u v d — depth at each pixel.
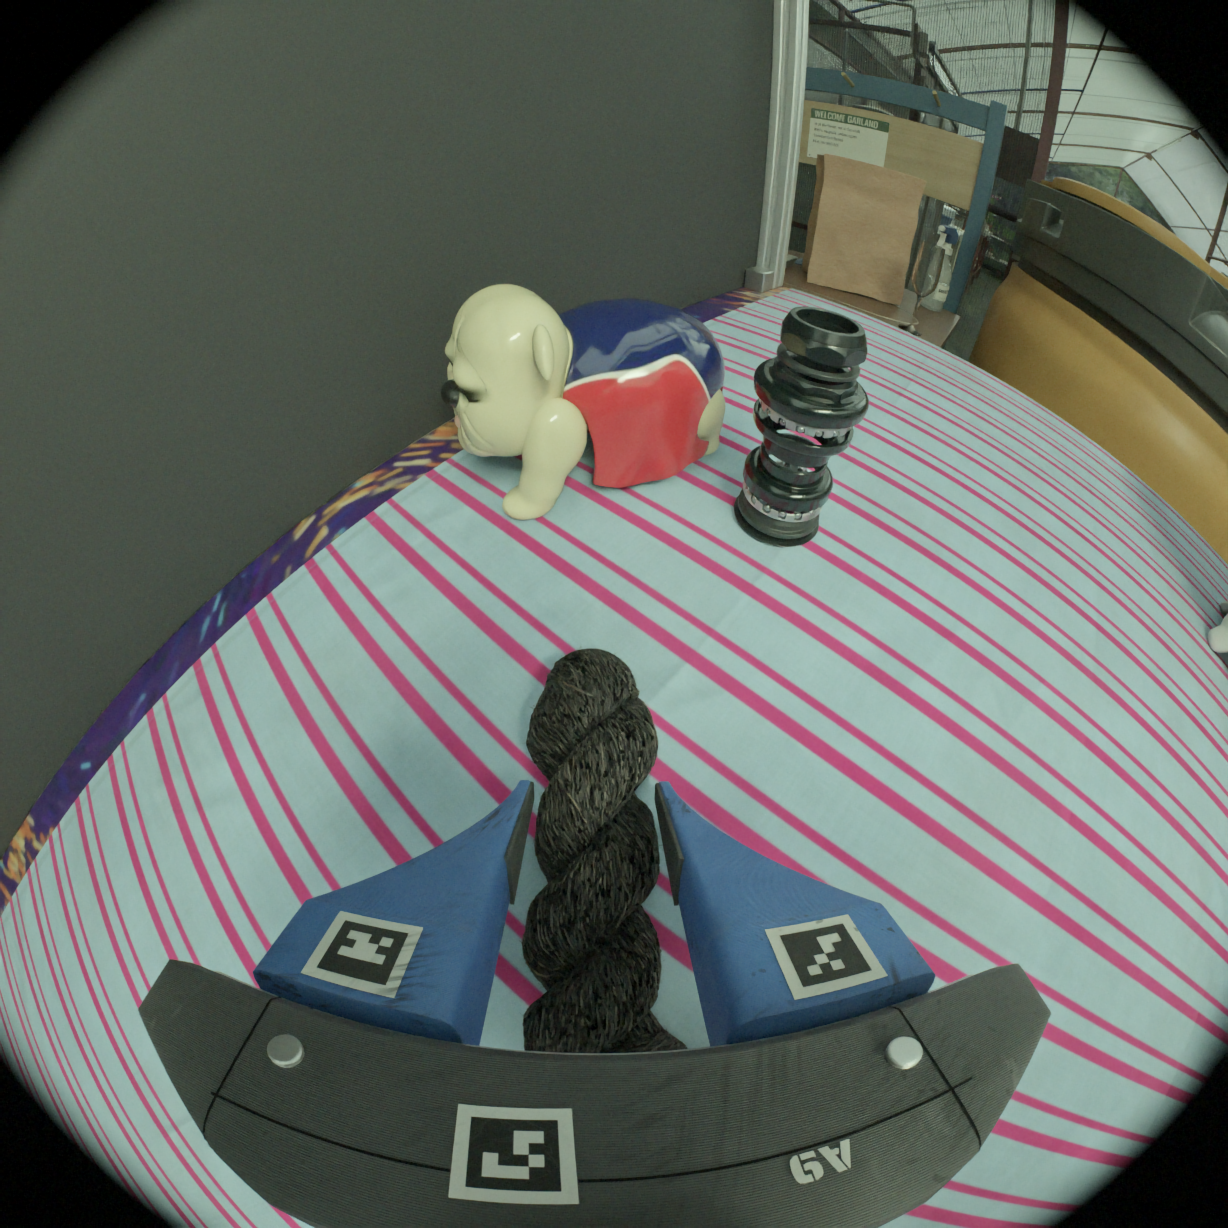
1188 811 0.115
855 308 0.852
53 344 0.082
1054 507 0.257
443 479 0.274
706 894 0.086
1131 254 0.268
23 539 0.106
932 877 0.136
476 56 0.137
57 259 0.060
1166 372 0.323
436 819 0.161
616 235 0.314
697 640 0.204
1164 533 0.246
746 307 0.441
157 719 0.180
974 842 0.141
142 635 0.194
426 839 0.156
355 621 0.215
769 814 0.159
